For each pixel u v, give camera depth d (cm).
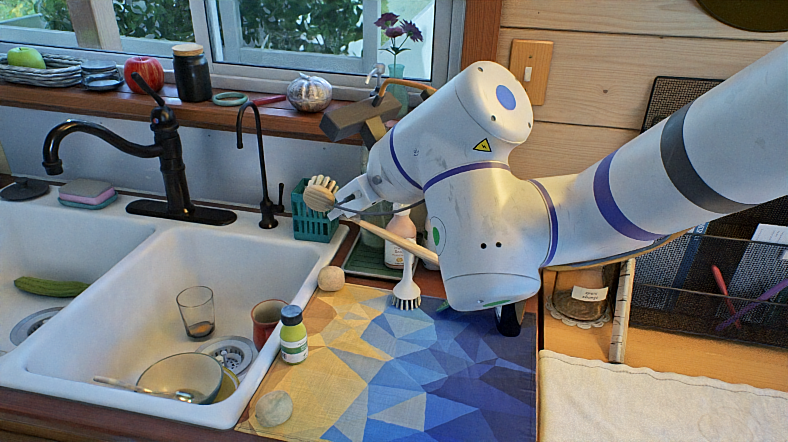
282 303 115.8
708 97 43.5
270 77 125.5
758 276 96.6
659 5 93.4
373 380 84.2
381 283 105.8
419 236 120.1
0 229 130.7
